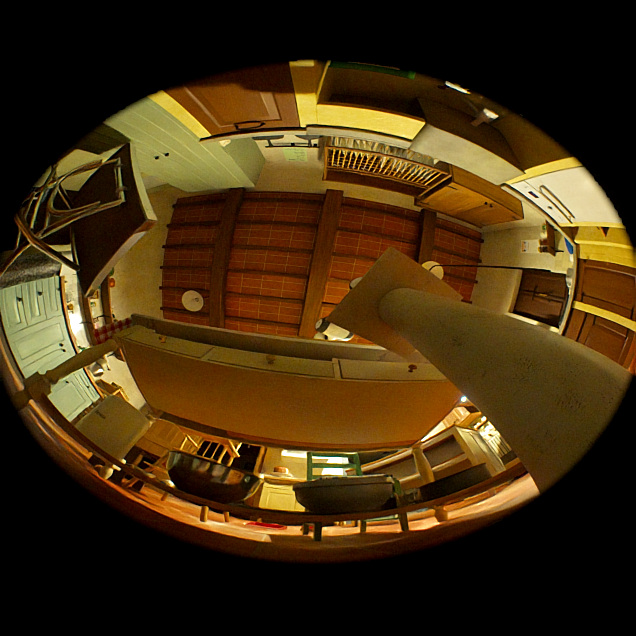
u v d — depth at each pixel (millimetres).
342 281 2634
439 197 1259
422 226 2220
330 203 2142
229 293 2710
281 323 2850
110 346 486
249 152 961
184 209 2316
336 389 574
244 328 2961
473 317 224
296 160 1318
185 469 198
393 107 291
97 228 430
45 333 499
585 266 441
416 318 346
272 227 2463
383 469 1227
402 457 1052
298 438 683
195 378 579
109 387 1405
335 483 241
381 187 1395
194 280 2718
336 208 2165
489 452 703
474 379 165
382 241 2502
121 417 299
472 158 367
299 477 1586
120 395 1427
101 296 1494
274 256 2602
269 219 2423
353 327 606
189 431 865
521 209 886
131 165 308
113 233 449
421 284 557
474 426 1668
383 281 557
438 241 2456
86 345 1258
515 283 1752
